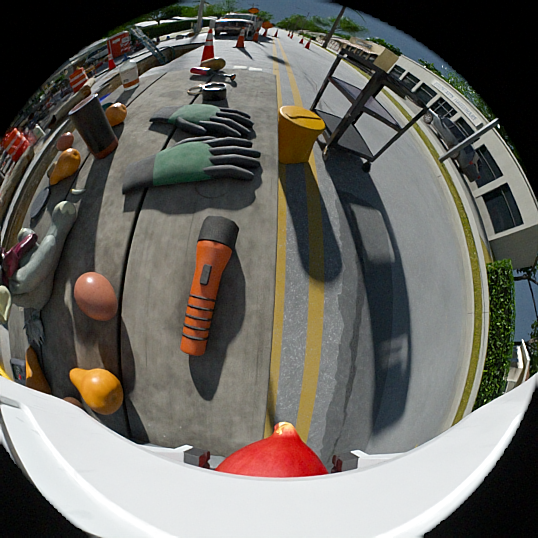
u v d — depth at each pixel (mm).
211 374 228
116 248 222
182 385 219
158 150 250
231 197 262
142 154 244
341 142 1154
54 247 157
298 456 62
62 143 162
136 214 236
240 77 326
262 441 80
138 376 208
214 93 261
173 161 223
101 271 214
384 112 752
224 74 294
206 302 205
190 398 218
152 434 197
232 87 308
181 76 293
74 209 189
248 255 256
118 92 246
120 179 232
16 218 723
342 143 1154
